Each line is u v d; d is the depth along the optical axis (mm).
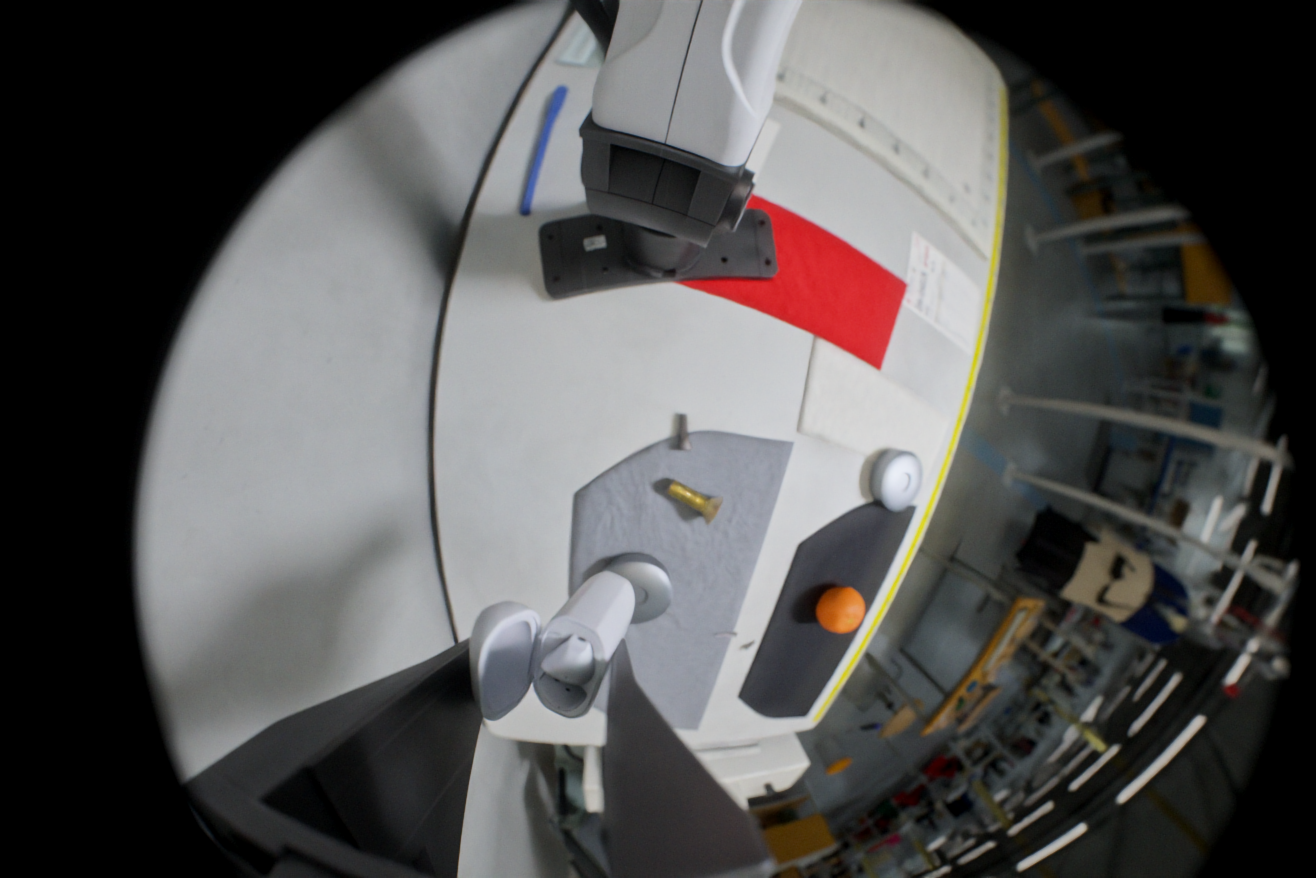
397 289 106
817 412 275
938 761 4656
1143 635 981
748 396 255
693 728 446
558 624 72
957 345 272
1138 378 1918
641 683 372
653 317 206
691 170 70
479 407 198
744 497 296
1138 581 853
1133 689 6620
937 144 128
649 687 379
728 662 396
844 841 6293
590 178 69
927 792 5658
